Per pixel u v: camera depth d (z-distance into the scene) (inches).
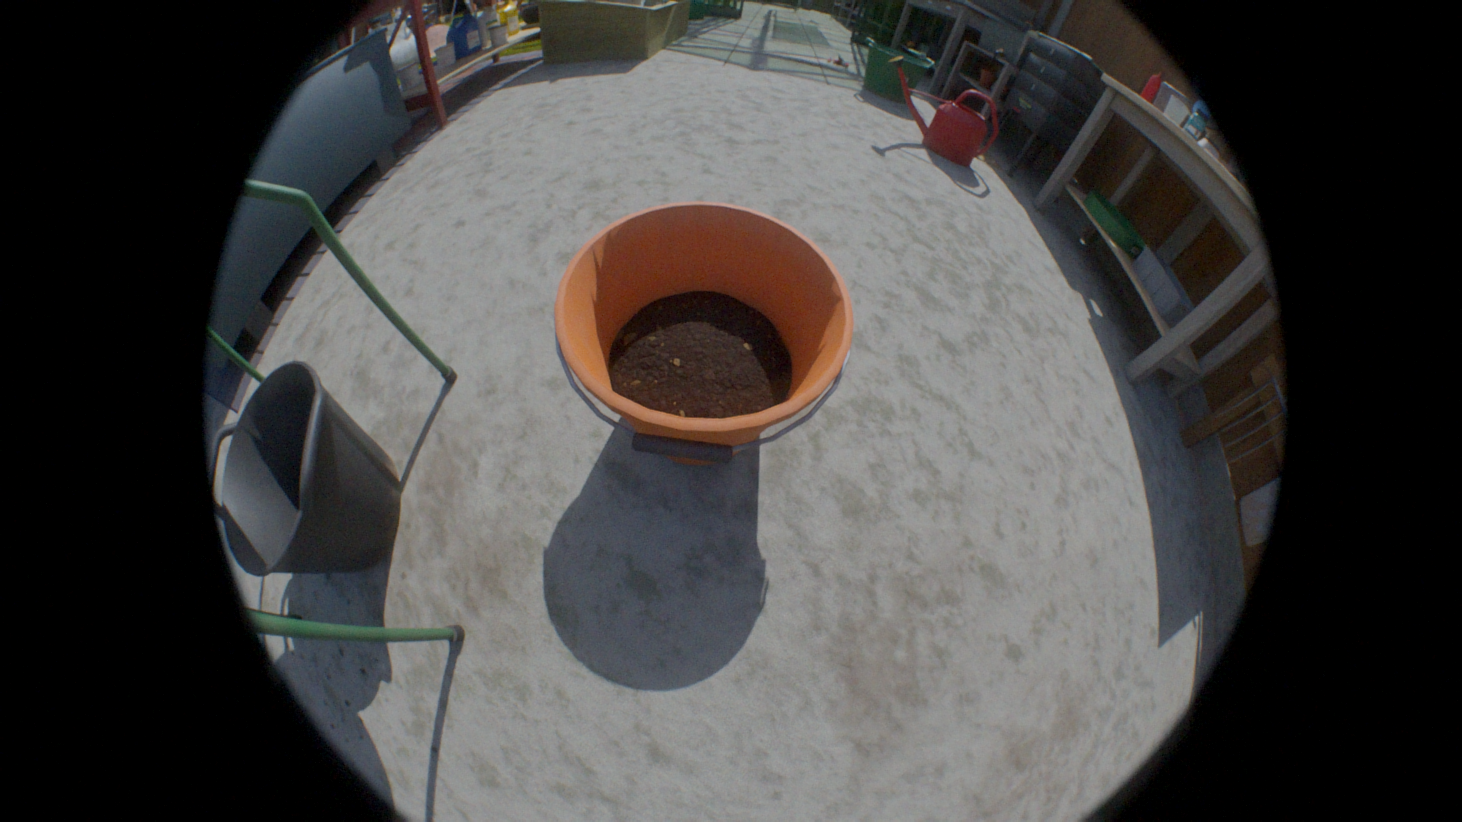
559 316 13.17
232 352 8.58
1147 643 17.95
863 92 66.31
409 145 38.33
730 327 19.49
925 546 21.60
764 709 15.99
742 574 19.59
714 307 20.21
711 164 38.33
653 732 14.54
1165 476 28.31
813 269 17.41
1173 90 18.69
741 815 12.35
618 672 15.95
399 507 17.04
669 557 19.46
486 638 15.19
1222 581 19.84
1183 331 24.92
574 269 14.41
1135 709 14.37
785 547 20.64
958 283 34.84
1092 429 29.02
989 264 38.23
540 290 26.66
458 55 43.48
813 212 36.14
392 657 12.61
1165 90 20.43
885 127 55.07
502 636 15.50
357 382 20.20
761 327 20.44
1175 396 35.13
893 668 17.68
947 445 25.38
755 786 13.48
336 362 20.43
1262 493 14.47
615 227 15.93
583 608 17.30
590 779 12.33
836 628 18.67
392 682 11.76
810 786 13.65
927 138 53.08
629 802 11.96
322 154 20.49
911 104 49.22
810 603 19.24
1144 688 15.41
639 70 56.18
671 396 17.40
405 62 67.47
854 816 12.50
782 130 46.07
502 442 20.78
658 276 20.00
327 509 10.19
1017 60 47.56
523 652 15.36
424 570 15.98
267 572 6.17
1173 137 19.81
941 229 39.61
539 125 40.94
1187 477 29.25
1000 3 50.07
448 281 25.95
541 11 46.33
